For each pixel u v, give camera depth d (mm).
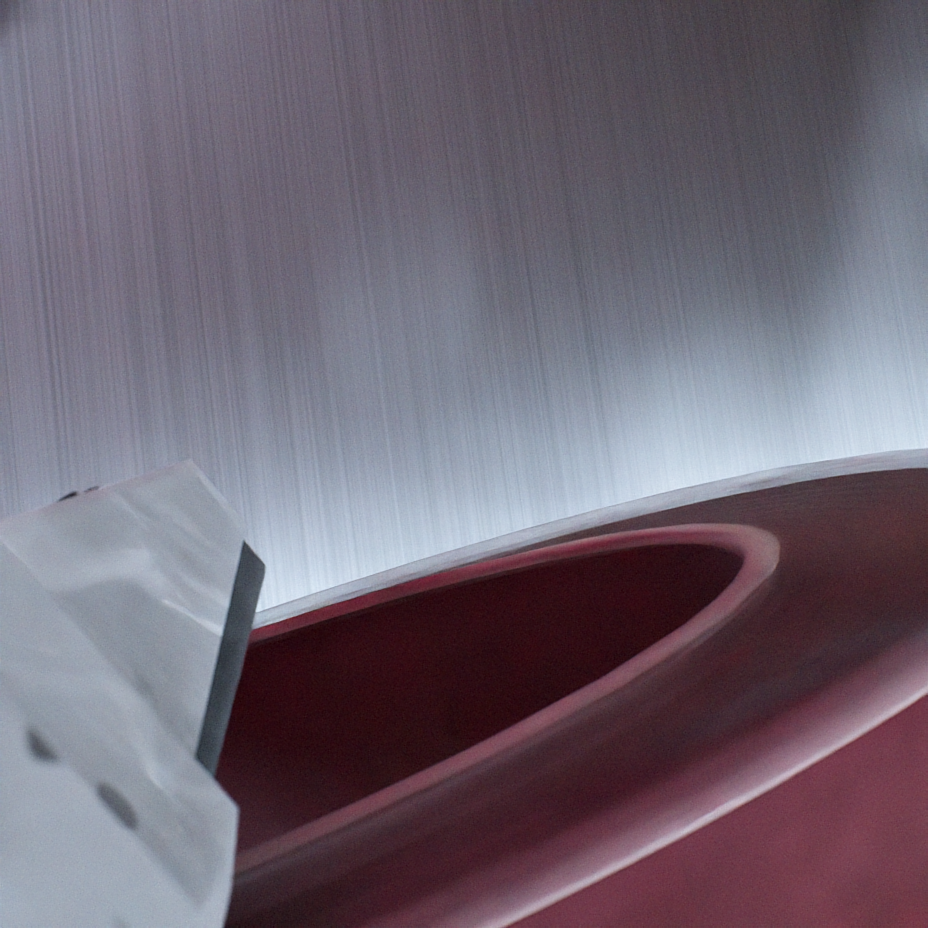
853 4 275
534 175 247
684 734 81
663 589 129
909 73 276
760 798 70
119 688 50
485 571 138
